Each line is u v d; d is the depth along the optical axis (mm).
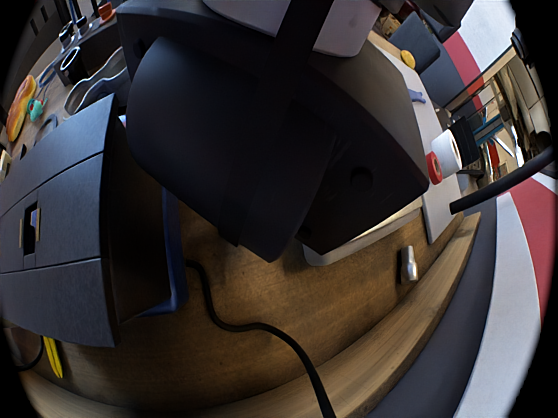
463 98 873
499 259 76
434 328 131
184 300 130
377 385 103
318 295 187
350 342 184
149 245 83
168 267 112
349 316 191
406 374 111
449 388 59
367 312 199
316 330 178
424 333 125
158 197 109
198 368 139
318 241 76
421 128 329
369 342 169
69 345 84
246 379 148
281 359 162
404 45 772
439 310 139
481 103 1729
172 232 129
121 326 123
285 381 157
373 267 214
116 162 54
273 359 160
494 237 167
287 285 180
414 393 84
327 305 187
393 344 141
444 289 162
